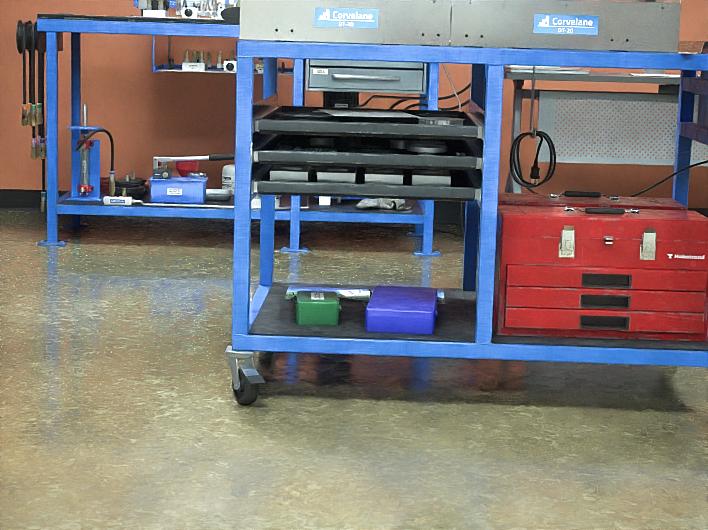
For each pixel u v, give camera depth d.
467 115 3.893
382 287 3.874
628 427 3.426
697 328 3.563
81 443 3.163
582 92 6.163
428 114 3.697
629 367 4.050
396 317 3.574
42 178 6.336
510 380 3.855
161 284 5.125
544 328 3.566
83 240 6.104
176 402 3.529
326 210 5.982
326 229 6.662
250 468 3.019
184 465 3.026
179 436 3.238
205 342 4.207
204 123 6.952
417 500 2.845
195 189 5.984
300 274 5.420
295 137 4.009
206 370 3.866
